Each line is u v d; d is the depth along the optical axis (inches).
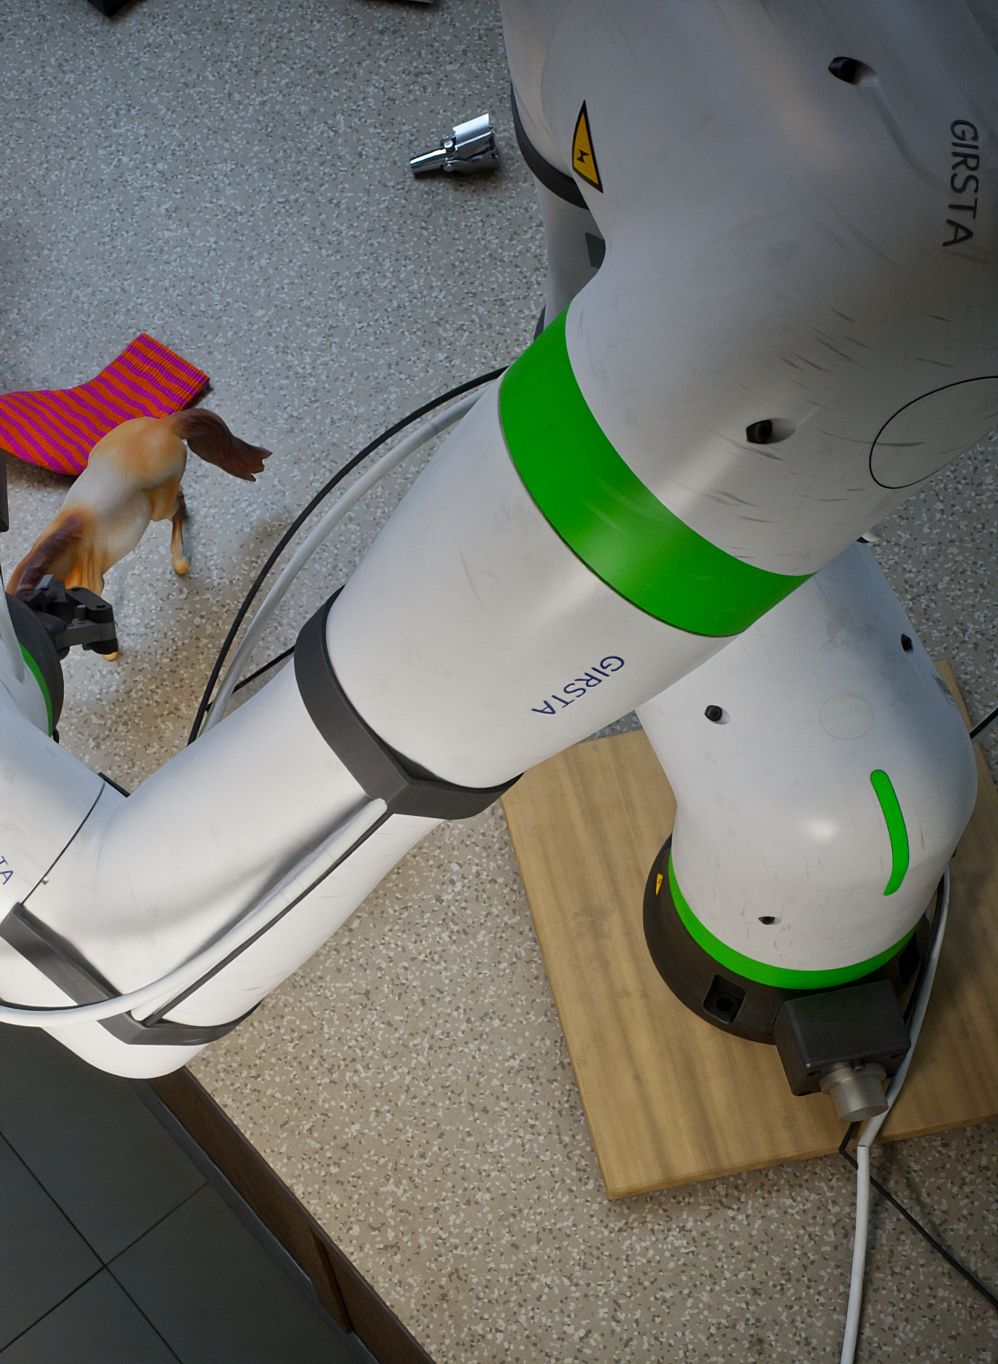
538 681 29.85
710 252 26.37
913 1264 46.86
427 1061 49.51
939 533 53.35
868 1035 45.29
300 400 56.55
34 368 57.67
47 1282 86.25
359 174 59.01
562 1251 47.61
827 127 25.69
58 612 46.94
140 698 53.72
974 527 53.32
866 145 25.49
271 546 55.00
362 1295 64.88
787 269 25.76
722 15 26.58
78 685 54.02
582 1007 48.90
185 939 35.09
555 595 28.80
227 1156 72.67
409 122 59.47
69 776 36.81
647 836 50.31
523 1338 46.99
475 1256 47.74
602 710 30.53
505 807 50.97
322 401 56.47
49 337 57.99
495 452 28.93
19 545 55.69
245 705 34.46
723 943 45.34
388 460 36.78
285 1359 84.25
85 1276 86.20
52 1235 86.94
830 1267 46.99
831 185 25.52
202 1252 86.11
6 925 35.98
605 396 27.52
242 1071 49.83
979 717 51.45
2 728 36.44
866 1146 46.61
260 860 33.88
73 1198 87.43
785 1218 47.46
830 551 28.46
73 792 36.62
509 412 28.91
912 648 41.46
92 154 60.07
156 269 58.49
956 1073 47.59
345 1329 75.46
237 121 60.03
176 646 54.18
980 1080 47.49
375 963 50.52
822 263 25.56
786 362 26.05
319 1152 48.94
